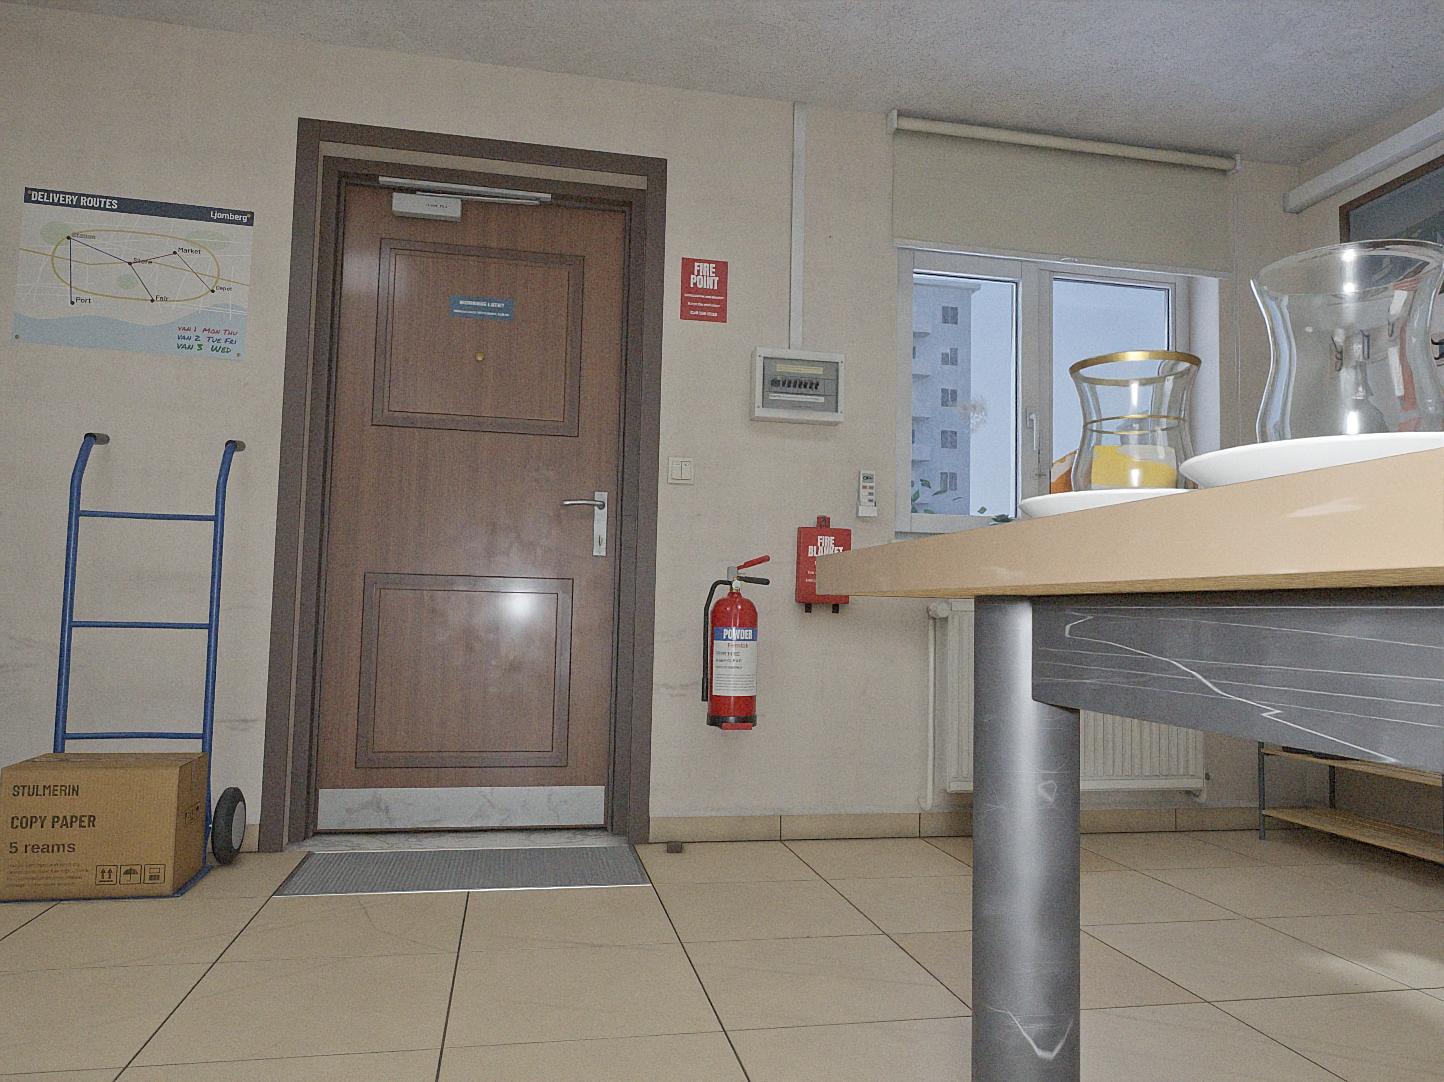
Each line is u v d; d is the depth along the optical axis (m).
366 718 3.105
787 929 2.257
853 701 3.225
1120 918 2.400
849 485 3.268
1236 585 0.361
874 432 3.297
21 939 2.074
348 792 3.087
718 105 3.260
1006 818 0.567
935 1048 1.651
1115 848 3.142
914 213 3.353
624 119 3.195
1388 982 2.008
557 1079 1.511
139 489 2.846
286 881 2.551
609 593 3.285
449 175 3.192
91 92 2.886
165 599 2.842
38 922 2.185
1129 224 3.513
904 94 3.242
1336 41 2.893
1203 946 2.206
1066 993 0.559
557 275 3.311
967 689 3.163
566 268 3.323
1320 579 0.301
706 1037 1.673
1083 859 2.987
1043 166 3.465
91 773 2.365
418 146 3.048
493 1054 1.590
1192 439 3.698
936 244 3.353
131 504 2.839
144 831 2.380
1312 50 2.941
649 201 3.181
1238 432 3.570
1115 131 3.454
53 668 2.774
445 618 3.172
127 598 2.822
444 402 3.213
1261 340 3.612
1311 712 0.366
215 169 2.940
